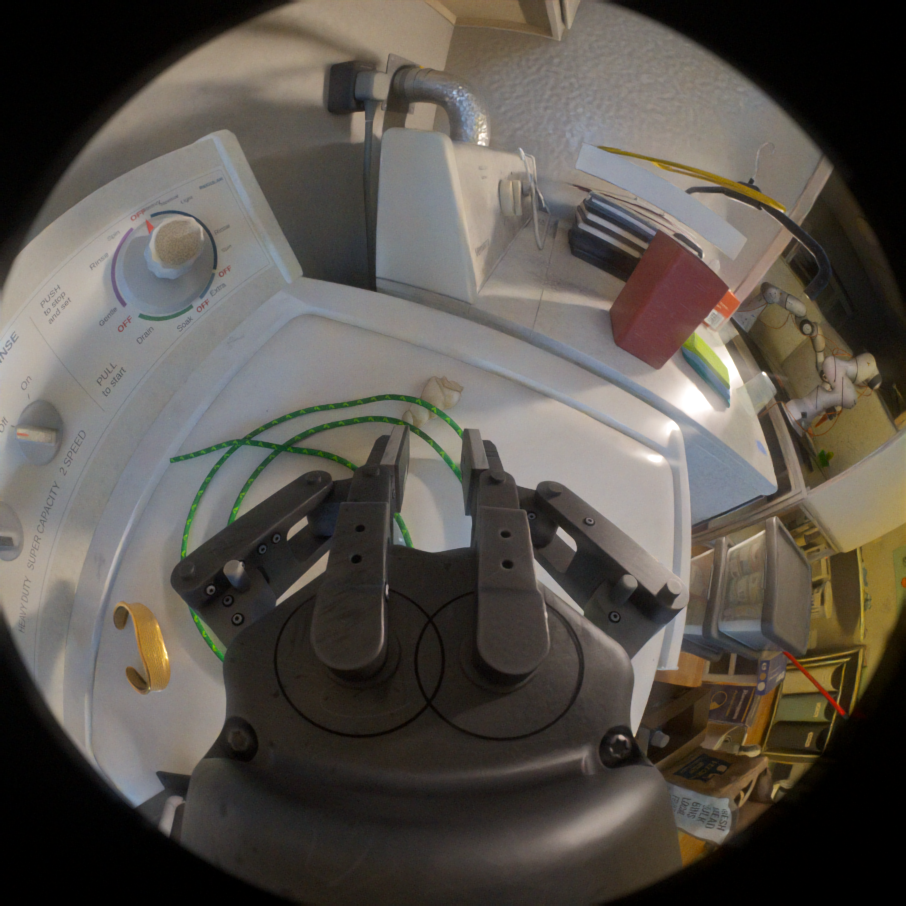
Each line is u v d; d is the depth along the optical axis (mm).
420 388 215
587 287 369
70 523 76
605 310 341
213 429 168
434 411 183
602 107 287
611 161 223
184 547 123
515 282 322
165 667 79
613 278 431
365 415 196
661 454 243
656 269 213
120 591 92
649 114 239
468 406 214
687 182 361
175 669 85
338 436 184
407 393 211
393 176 170
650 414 258
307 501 74
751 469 270
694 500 388
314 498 76
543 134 435
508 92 335
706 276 171
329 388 201
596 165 241
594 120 336
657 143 309
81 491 90
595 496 196
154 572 110
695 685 807
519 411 221
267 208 191
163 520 128
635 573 56
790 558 330
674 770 327
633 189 243
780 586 289
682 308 215
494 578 51
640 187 234
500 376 248
